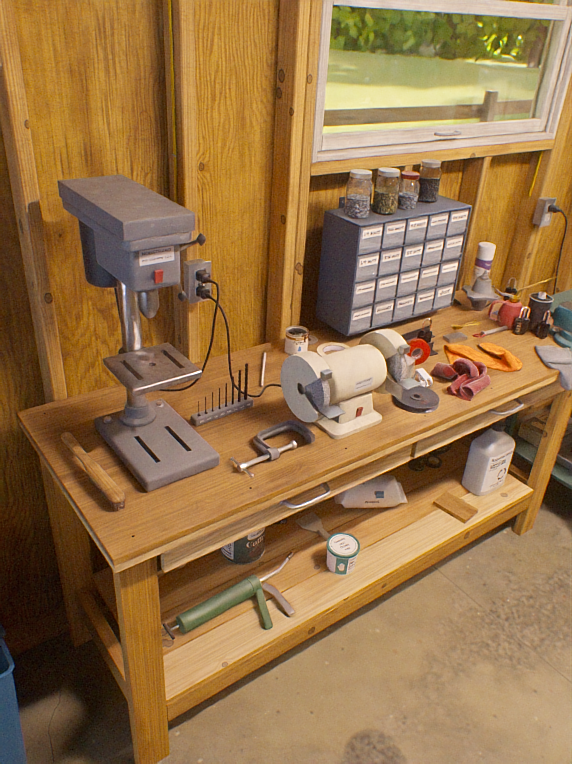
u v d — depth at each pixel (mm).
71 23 1441
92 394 1770
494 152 2354
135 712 1631
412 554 2199
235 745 1852
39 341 1687
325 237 2023
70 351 1798
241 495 1445
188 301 1850
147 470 1448
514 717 1974
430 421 1749
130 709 1651
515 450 2816
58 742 1830
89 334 1809
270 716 1933
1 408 1751
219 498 1432
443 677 2079
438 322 2310
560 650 2194
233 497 1437
